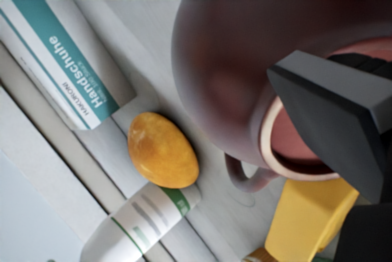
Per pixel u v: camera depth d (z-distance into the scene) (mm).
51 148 545
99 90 426
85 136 570
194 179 427
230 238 545
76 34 409
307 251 276
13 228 534
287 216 270
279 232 290
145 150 400
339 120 52
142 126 404
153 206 472
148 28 327
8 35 426
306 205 248
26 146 529
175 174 408
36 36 389
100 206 607
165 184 424
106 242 451
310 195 242
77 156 575
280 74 68
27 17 384
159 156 396
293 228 273
